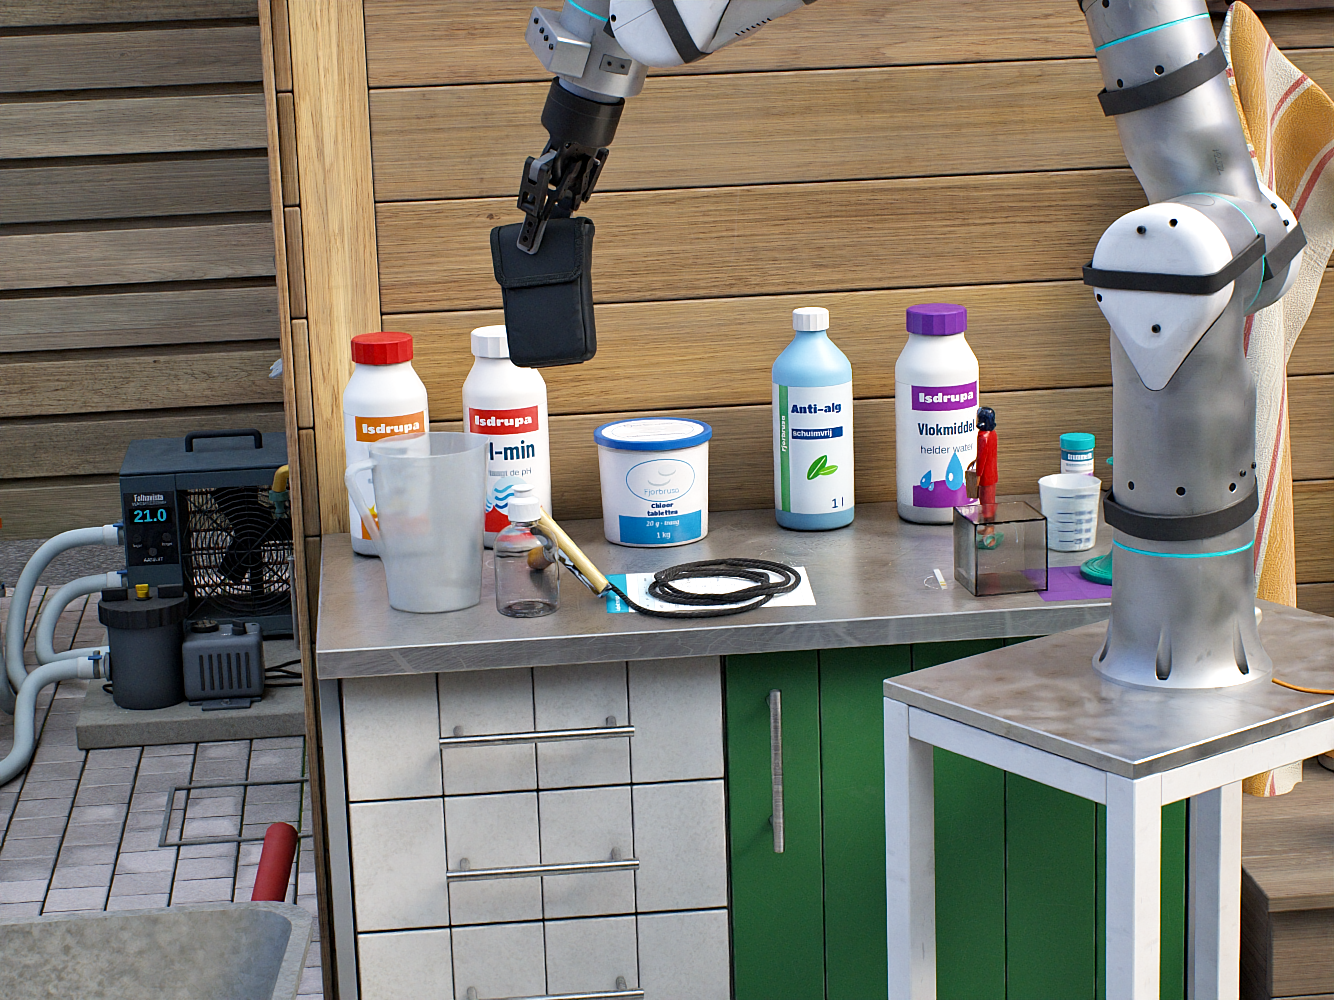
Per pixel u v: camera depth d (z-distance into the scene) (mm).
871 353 3265
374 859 2888
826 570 3018
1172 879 2980
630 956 2940
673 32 2609
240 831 4886
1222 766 2416
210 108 6184
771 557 3077
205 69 6164
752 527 3207
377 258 3188
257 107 6193
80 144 6174
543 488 3147
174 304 6275
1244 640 2541
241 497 5913
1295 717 2460
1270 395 3185
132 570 5737
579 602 2929
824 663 2888
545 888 2914
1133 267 2458
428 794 2878
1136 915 2379
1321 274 3292
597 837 2907
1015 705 2503
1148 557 2522
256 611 5934
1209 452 2487
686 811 2910
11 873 4715
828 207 3222
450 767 2874
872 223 3231
